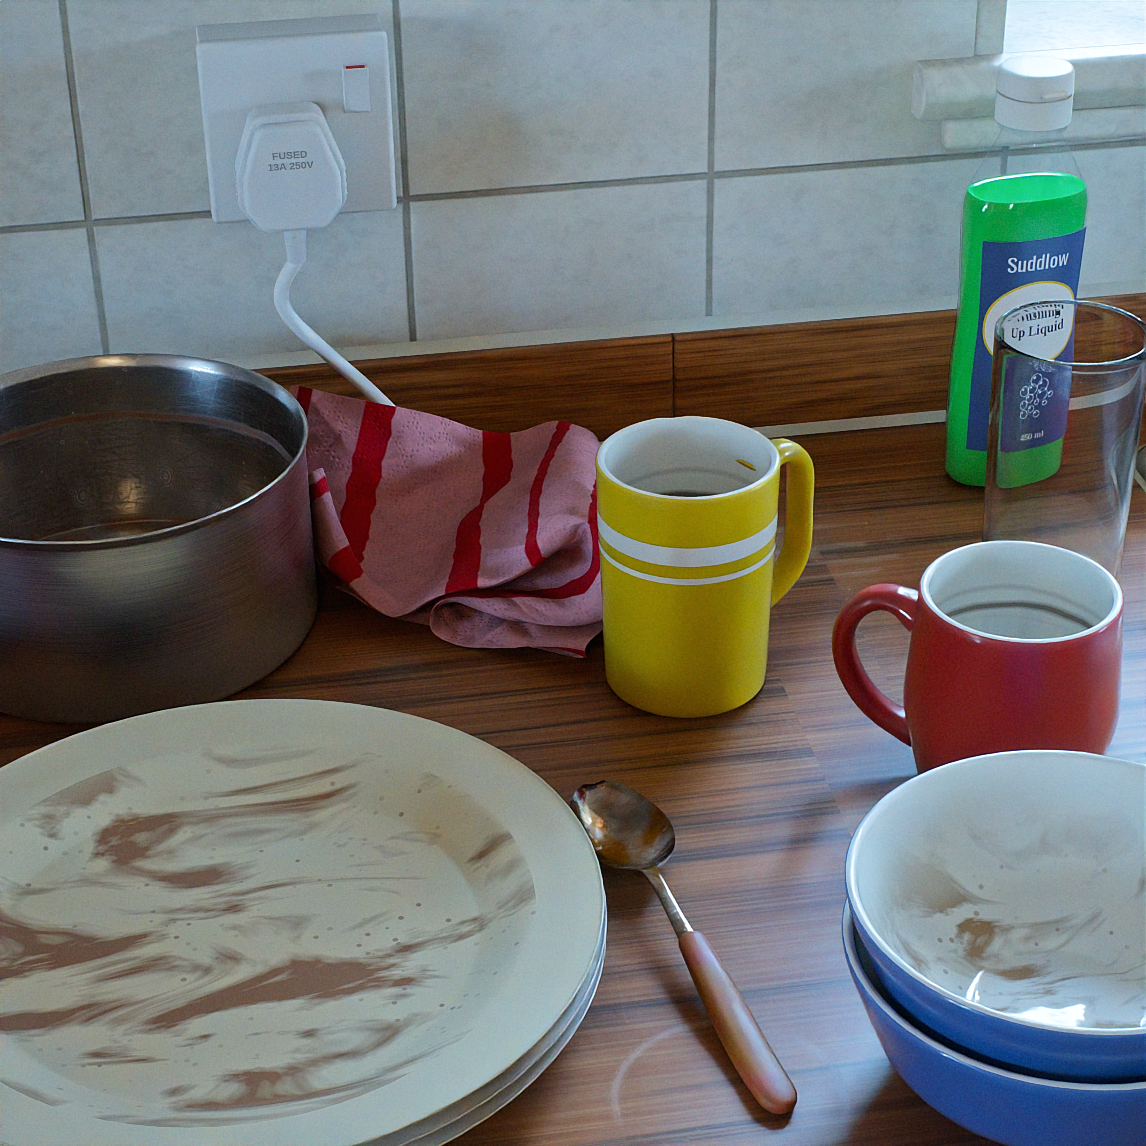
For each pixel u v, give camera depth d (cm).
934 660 91.1
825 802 95.5
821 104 115.8
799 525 103.9
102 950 84.8
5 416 110.2
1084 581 94.2
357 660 105.2
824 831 93.8
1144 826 82.7
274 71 107.2
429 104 112.5
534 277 117.8
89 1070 79.4
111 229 113.0
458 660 105.0
